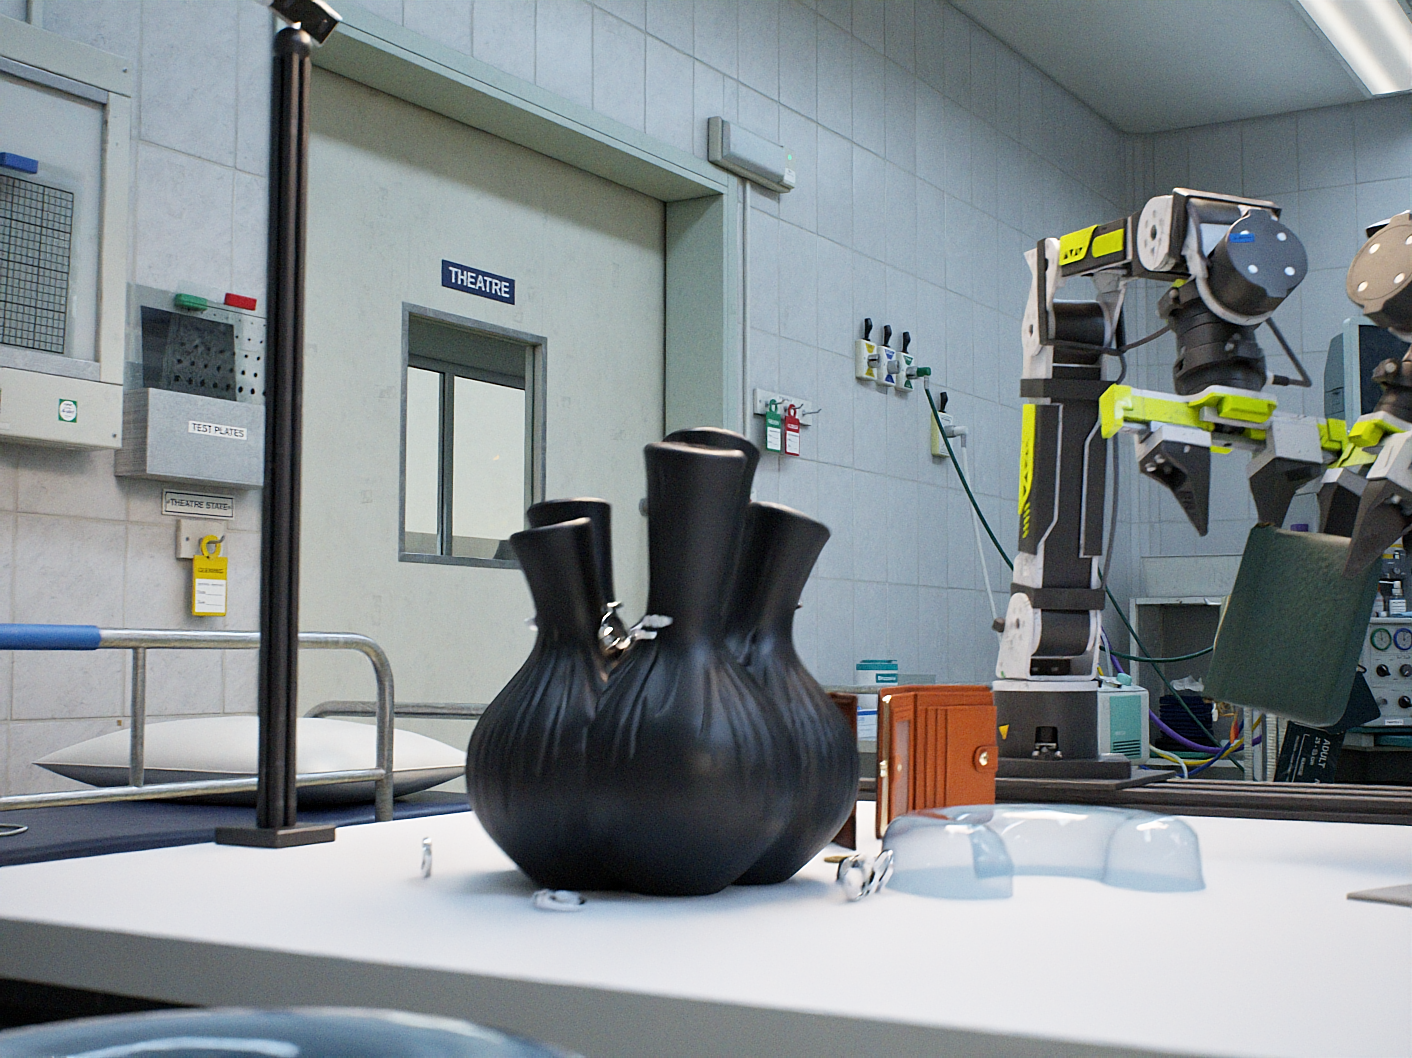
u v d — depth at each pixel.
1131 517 6.744
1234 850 1.218
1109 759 1.575
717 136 4.233
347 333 3.415
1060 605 1.581
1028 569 1.594
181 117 2.870
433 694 3.590
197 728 2.365
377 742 2.170
